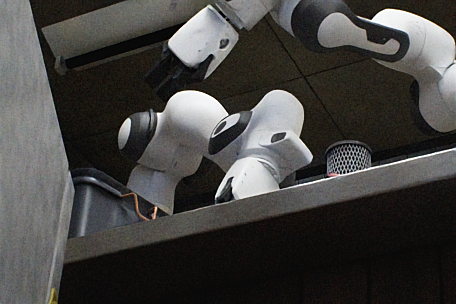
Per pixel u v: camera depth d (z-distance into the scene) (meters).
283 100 1.951
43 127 1.059
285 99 1.954
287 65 3.414
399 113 3.573
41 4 3.253
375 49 1.980
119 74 3.492
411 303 1.370
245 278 1.498
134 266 1.488
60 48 3.350
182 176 2.378
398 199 1.325
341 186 1.347
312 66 3.410
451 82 2.105
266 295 1.478
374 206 1.340
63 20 3.303
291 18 1.916
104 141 3.785
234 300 1.497
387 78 3.436
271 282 1.486
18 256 0.974
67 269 1.504
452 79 2.104
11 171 0.940
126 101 3.601
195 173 2.367
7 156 0.925
